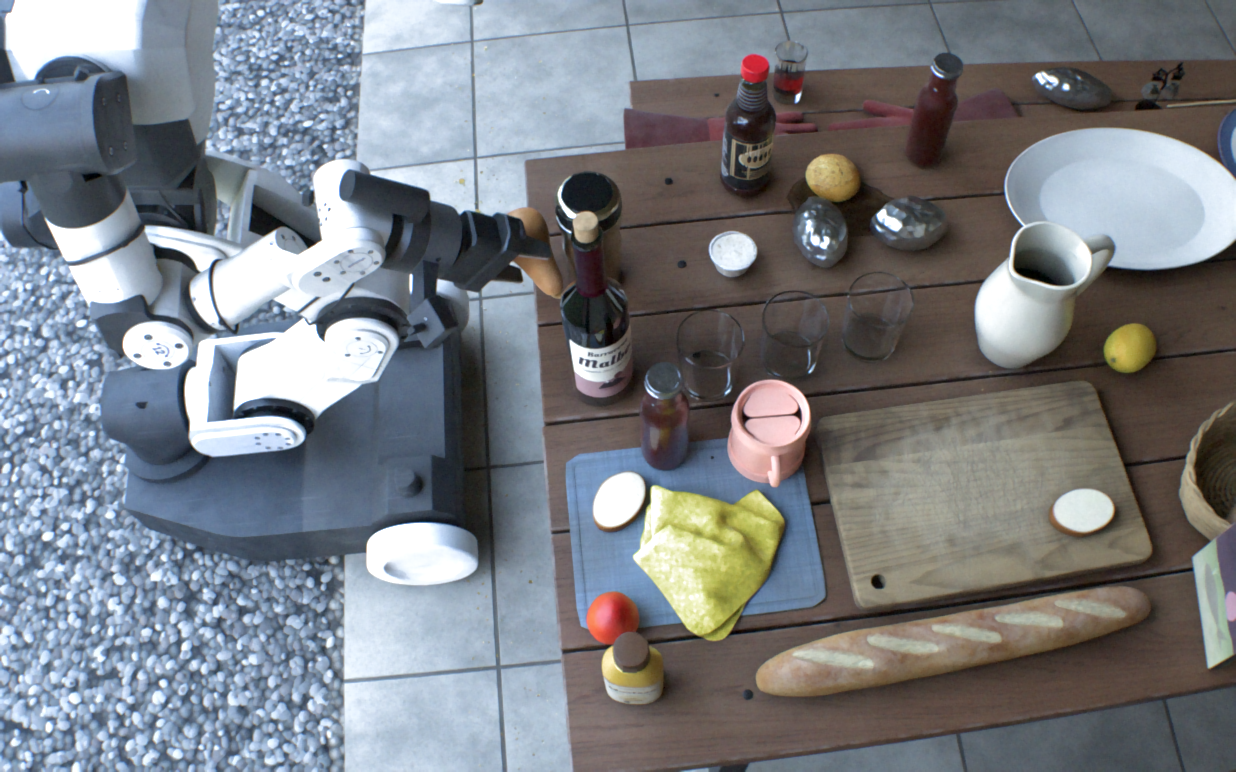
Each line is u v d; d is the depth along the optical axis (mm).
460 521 1905
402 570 1934
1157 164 1456
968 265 1392
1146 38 2627
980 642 1107
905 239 1365
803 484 1249
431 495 1844
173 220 1349
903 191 1453
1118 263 1356
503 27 2690
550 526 1237
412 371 1986
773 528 1205
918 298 1369
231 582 1999
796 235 1380
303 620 1961
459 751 1841
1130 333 1270
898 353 1331
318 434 1955
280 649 1935
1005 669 1138
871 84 1953
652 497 1211
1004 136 1498
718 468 1262
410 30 2699
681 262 1403
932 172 1468
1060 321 1206
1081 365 1319
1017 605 1132
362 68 2640
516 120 2532
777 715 1125
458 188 2438
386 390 1969
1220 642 1102
